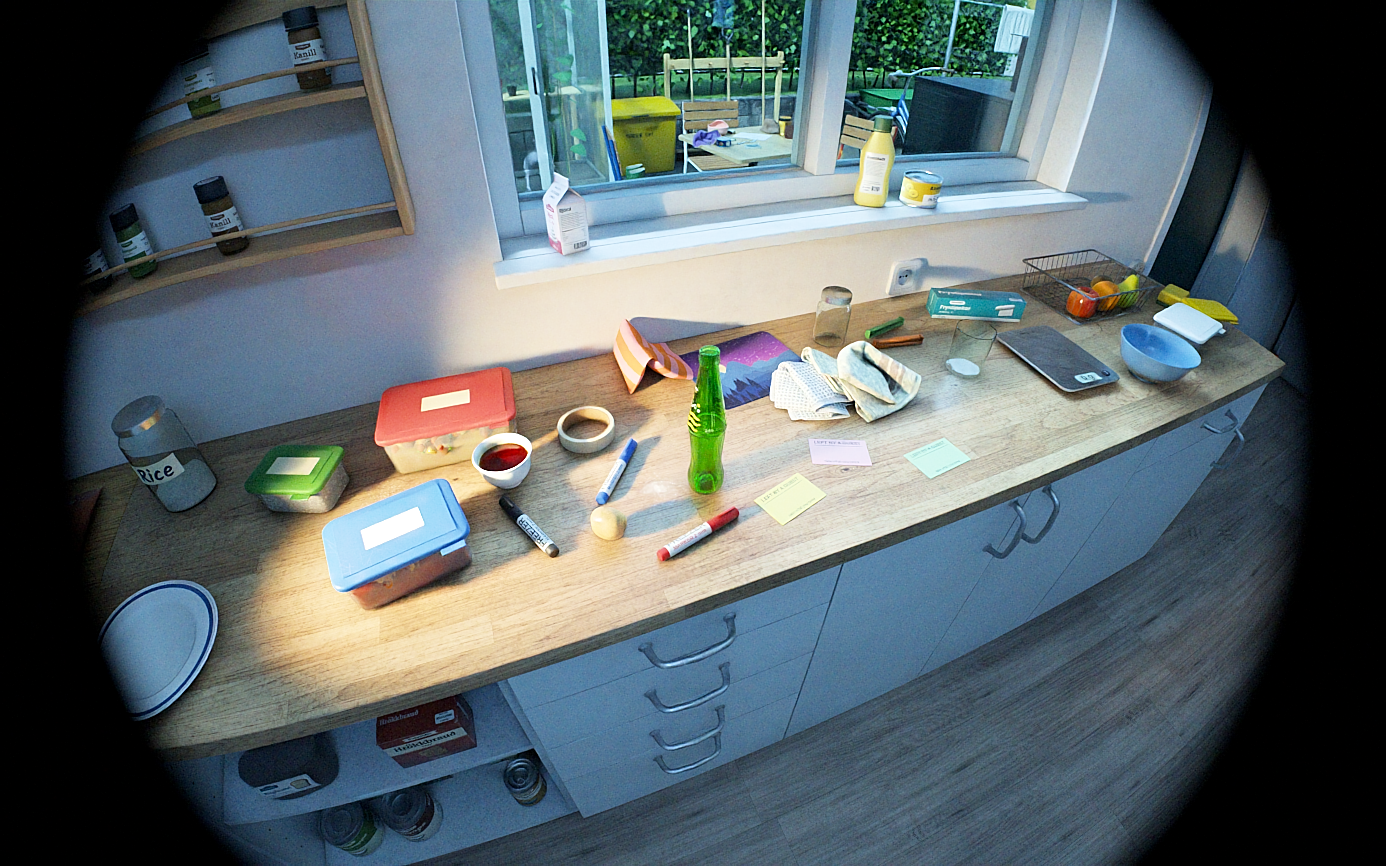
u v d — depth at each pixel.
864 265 1.229
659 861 1.158
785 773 1.308
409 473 0.851
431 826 1.068
